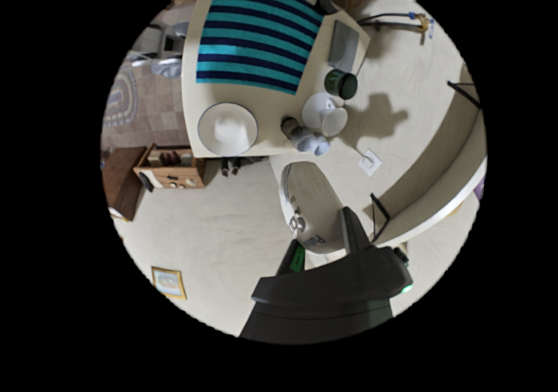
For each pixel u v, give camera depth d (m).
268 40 0.182
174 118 0.711
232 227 0.781
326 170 0.632
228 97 0.244
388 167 0.325
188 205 0.726
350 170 0.486
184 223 0.584
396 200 0.282
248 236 0.772
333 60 0.262
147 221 0.334
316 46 0.226
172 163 0.828
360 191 0.432
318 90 0.332
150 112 0.496
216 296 0.239
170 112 0.651
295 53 0.227
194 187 0.858
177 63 0.368
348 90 0.309
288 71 0.258
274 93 0.290
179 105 0.674
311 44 0.218
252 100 0.278
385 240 0.167
